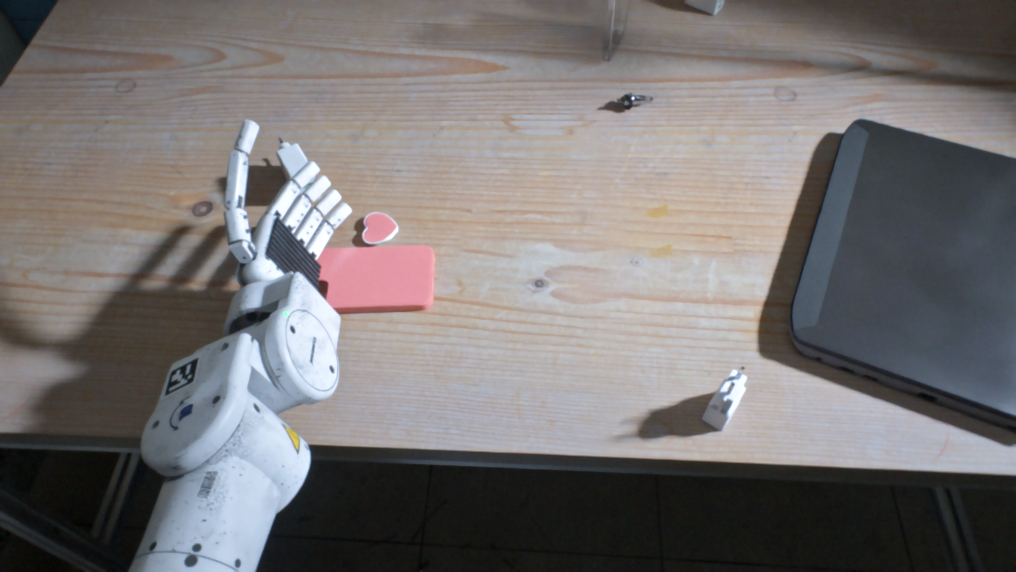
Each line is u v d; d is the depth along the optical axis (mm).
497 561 1380
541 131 922
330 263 797
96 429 706
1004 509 1408
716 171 873
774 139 901
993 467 656
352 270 791
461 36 1038
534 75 985
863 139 861
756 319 753
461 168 890
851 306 729
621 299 772
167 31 1066
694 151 893
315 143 923
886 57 982
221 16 1083
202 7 1098
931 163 836
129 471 1278
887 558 1362
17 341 766
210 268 814
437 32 1045
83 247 837
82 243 840
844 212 799
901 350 699
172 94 986
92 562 1165
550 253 810
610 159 890
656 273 790
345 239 831
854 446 671
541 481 1467
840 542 1381
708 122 922
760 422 688
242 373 537
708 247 808
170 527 475
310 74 1001
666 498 1439
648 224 830
